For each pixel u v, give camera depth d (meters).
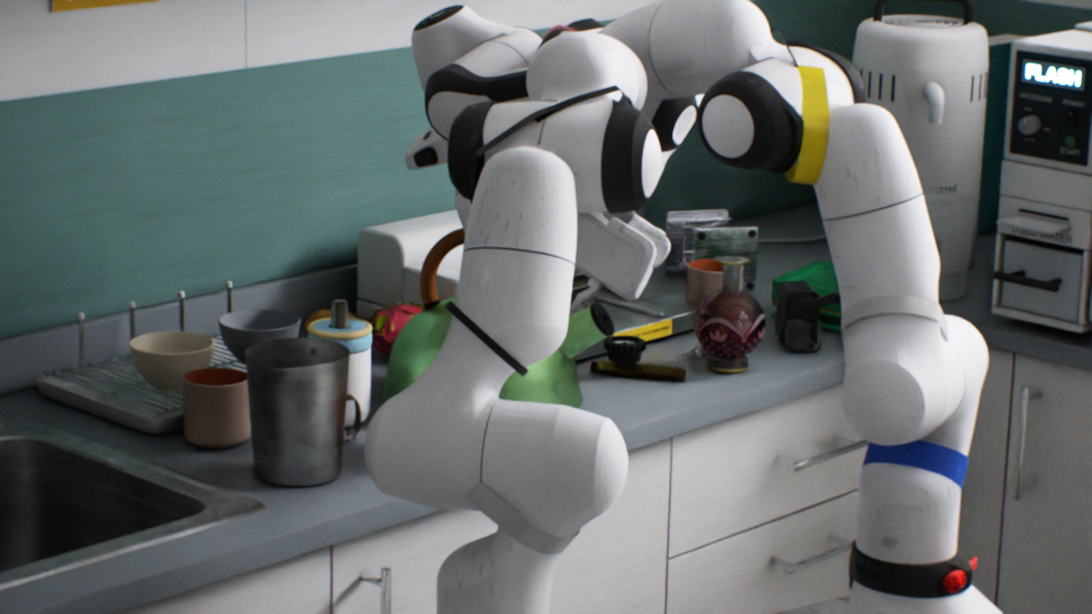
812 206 4.352
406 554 2.875
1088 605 3.588
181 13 3.278
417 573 2.895
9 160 3.121
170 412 3.102
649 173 2.509
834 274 3.663
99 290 3.264
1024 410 3.554
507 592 2.412
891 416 2.610
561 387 3.130
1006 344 3.583
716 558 3.312
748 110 2.651
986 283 3.846
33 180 3.154
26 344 3.179
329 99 3.492
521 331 2.398
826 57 2.769
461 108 2.893
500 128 2.521
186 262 3.361
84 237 3.229
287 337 3.185
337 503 2.800
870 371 2.620
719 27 2.727
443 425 2.392
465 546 2.461
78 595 2.515
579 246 2.975
